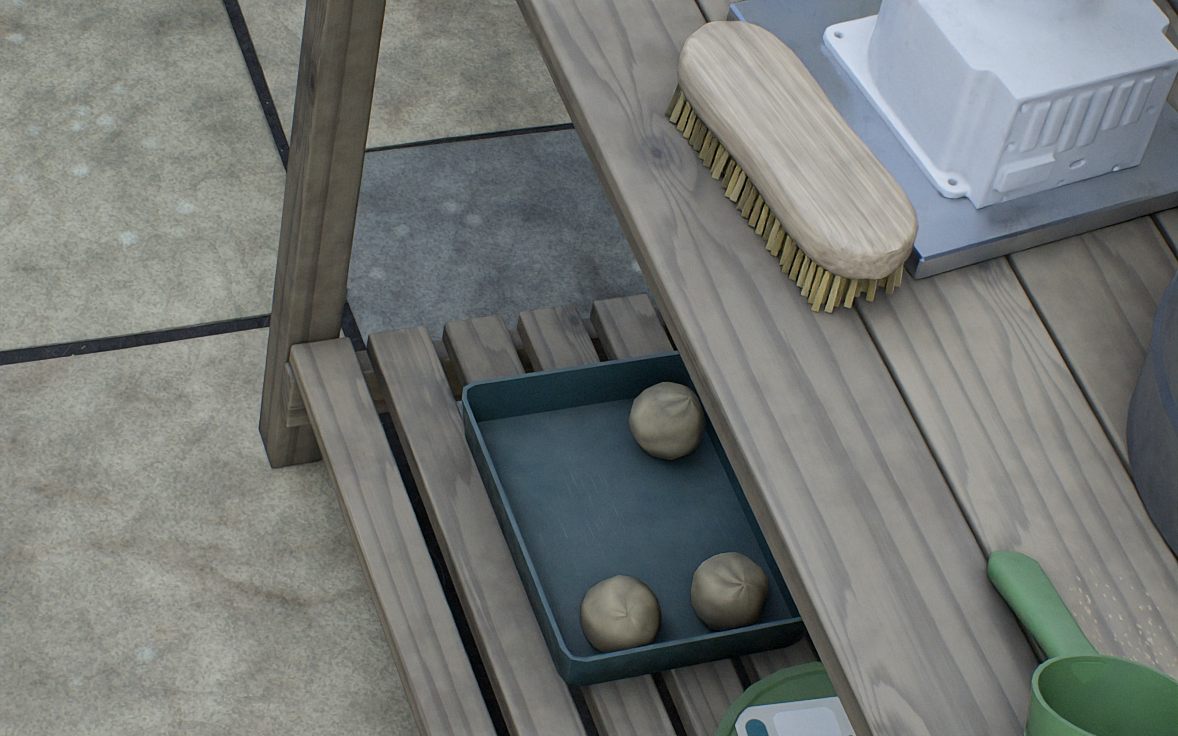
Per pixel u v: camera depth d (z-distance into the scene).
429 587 2.011
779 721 1.794
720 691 1.990
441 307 2.402
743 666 2.198
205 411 2.286
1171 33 1.552
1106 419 1.346
